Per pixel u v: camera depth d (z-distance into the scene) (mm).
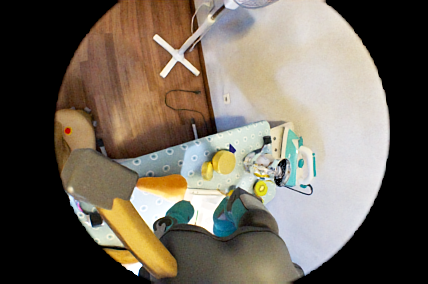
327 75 573
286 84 741
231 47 985
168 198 316
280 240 70
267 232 71
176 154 379
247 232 72
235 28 908
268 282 52
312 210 781
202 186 429
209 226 407
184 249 62
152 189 311
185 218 144
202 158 423
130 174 56
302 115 714
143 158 338
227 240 73
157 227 120
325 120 629
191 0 1193
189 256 59
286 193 915
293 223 917
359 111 508
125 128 1033
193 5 1194
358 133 528
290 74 708
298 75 677
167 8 1120
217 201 438
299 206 851
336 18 465
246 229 74
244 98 1013
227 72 1087
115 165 51
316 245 792
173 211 144
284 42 683
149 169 342
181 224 77
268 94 847
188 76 1285
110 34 910
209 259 60
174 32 1179
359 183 554
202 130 1399
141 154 1108
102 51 897
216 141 447
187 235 69
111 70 948
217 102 1294
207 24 754
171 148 381
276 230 78
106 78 935
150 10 1045
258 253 61
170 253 57
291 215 918
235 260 62
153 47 1097
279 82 770
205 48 1234
